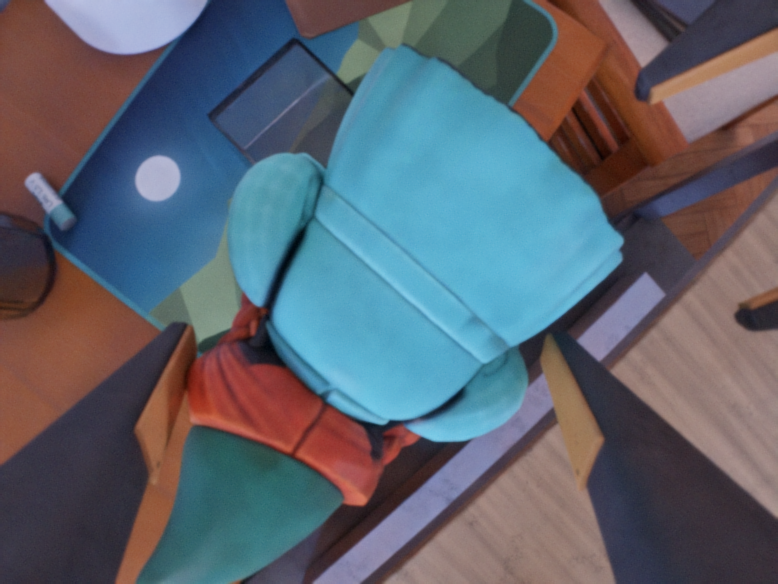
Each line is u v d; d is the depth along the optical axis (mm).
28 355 416
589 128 753
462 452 895
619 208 1182
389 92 99
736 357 468
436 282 97
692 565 70
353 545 888
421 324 100
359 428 111
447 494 890
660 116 577
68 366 416
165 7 392
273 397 105
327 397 107
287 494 104
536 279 99
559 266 99
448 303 98
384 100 99
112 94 432
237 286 420
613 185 742
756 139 1197
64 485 78
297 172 107
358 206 99
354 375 102
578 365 112
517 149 90
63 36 436
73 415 92
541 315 105
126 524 87
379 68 106
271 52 434
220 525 103
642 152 604
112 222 423
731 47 94
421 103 93
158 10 390
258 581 973
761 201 506
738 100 756
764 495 459
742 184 1189
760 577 67
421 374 103
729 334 469
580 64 437
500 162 90
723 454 461
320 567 919
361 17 434
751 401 465
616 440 93
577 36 439
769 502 458
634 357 467
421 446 994
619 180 721
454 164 92
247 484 102
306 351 103
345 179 102
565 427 109
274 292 106
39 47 435
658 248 1025
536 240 94
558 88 435
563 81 436
